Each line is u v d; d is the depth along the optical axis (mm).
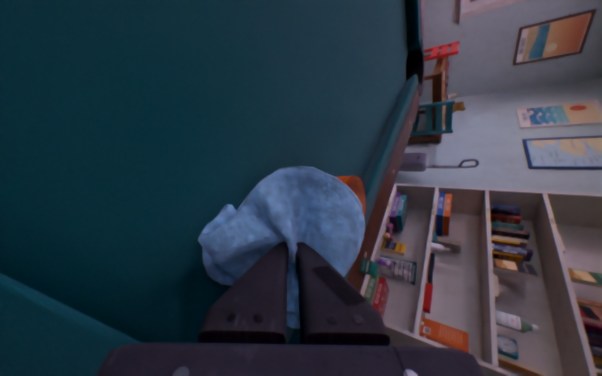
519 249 1566
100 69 128
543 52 2880
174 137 164
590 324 1179
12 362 83
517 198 1750
